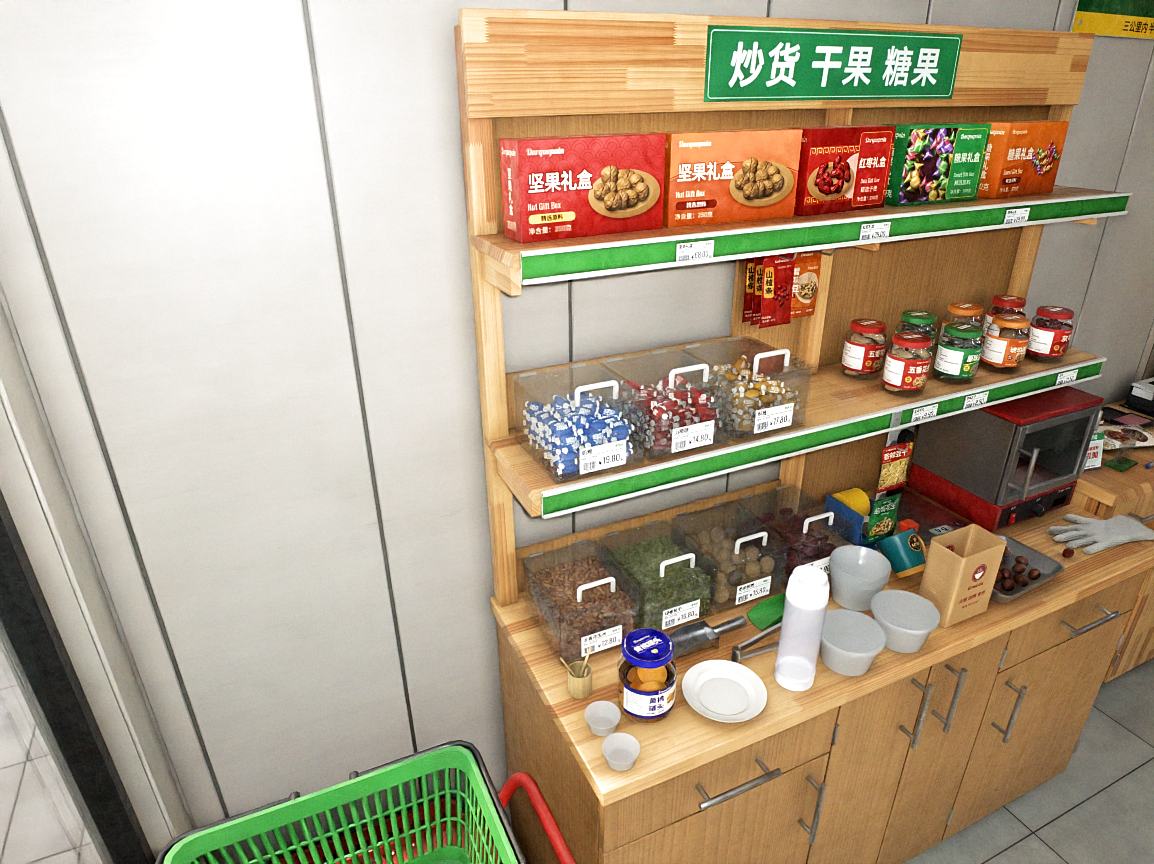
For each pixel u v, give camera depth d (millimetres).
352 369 1255
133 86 973
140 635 1281
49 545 1045
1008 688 1623
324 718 1520
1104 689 2385
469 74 1082
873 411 1440
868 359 1569
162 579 1259
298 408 1242
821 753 1382
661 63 1198
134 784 1257
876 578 1589
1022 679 1636
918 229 1350
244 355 1172
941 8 1469
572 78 1147
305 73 1053
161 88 987
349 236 1168
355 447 1314
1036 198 1514
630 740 1203
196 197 1057
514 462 1267
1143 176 1960
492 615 1601
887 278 1660
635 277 1418
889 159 1369
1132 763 2116
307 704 1489
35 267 1006
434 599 1519
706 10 1266
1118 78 1769
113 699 1180
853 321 1589
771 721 1234
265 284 1143
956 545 1474
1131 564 1612
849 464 1860
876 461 1902
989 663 1532
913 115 1509
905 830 1693
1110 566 1608
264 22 1007
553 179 1102
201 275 1100
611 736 1212
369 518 1381
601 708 1268
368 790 1115
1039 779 1938
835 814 1508
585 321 1410
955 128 1397
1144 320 2241
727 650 1394
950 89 1472
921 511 1803
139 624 1273
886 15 1421
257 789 1520
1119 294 2128
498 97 1112
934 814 1728
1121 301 2146
